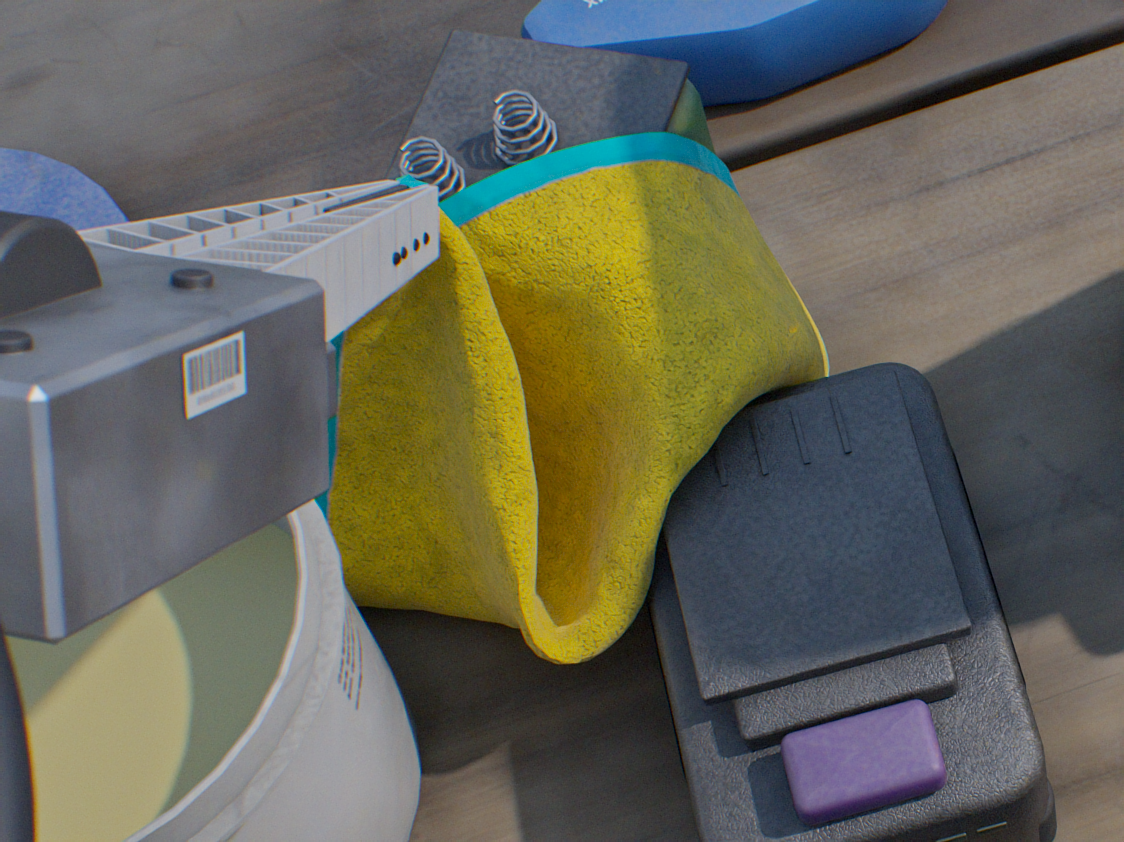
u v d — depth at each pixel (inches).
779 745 18.63
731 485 19.35
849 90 24.59
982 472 22.02
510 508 18.96
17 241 11.63
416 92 25.03
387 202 17.06
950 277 23.21
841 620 18.62
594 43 23.48
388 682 19.88
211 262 14.50
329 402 13.38
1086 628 21.08
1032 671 20.90
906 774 17.94
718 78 24.01
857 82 24.63
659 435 18.88
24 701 18.86
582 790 20.64
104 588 11.27
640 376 18.95
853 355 22.82
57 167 24.22
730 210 20.46
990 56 24.71
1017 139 24.05
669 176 19.35
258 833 17.51
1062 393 22.40
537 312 19.13
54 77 25.54
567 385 19.70
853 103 24.53
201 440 11.94
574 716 21.02
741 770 18.54
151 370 11.37
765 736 18.41
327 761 18.06
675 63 19.81
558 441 20.32
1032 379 22.51
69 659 19.03
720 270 19.52
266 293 12.58
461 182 19.20
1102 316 22.83
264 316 12.38
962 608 18.59
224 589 19.26
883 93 24.56
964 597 19.19
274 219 16.15
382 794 19.48
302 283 12.87
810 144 24.72
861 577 18.81
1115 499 21.75
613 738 20.88
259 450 12.56
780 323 19.98
